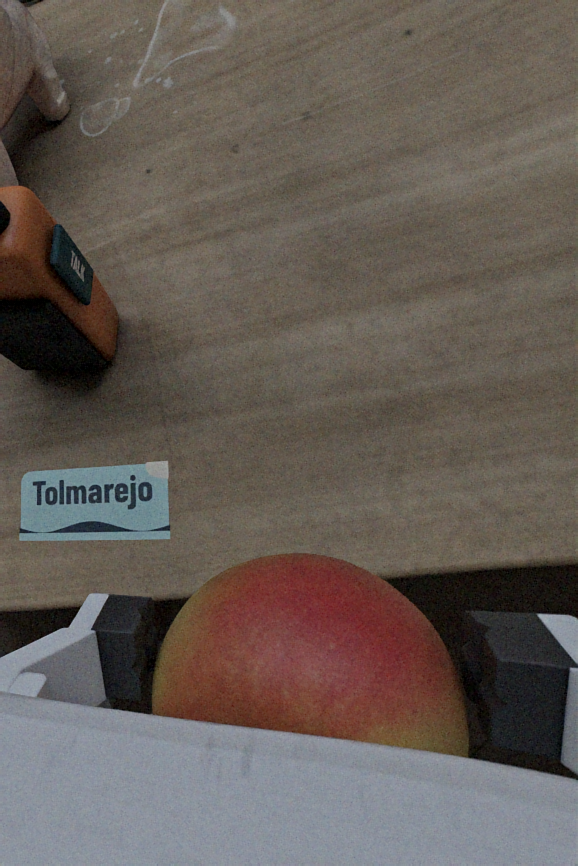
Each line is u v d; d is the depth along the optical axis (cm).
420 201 24.4
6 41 28.4
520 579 86.2
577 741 7.7
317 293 26.0
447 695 8.5
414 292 23.9
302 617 9.3
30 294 22.7
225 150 29.4
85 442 30.6
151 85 32.3
